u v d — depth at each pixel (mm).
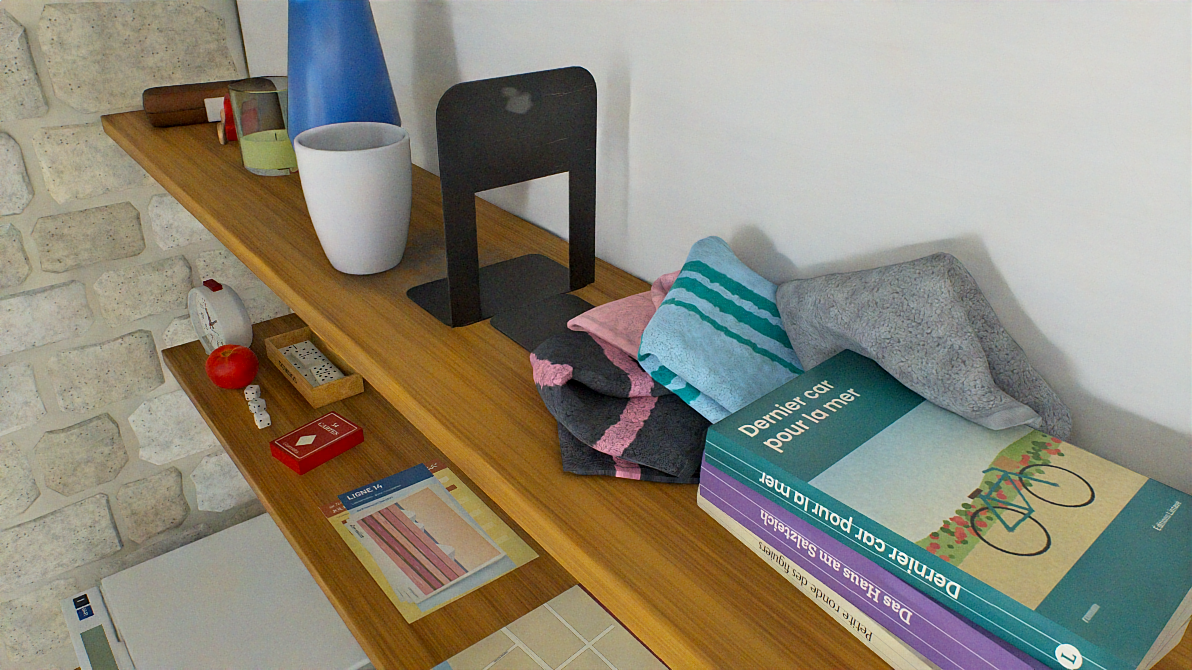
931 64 437
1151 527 332
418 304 627
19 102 1121
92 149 1195
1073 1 377
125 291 1290
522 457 468
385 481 988
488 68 763
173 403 1405
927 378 399
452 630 798
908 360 406
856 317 429
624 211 668
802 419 395
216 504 1526
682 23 564
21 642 1404
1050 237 414
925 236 468
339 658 1253
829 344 463
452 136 537
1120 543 324
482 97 539
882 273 432
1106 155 384
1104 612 294
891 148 469
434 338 585
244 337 1186
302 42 709
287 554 1441
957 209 448
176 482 1462
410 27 853
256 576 1396
